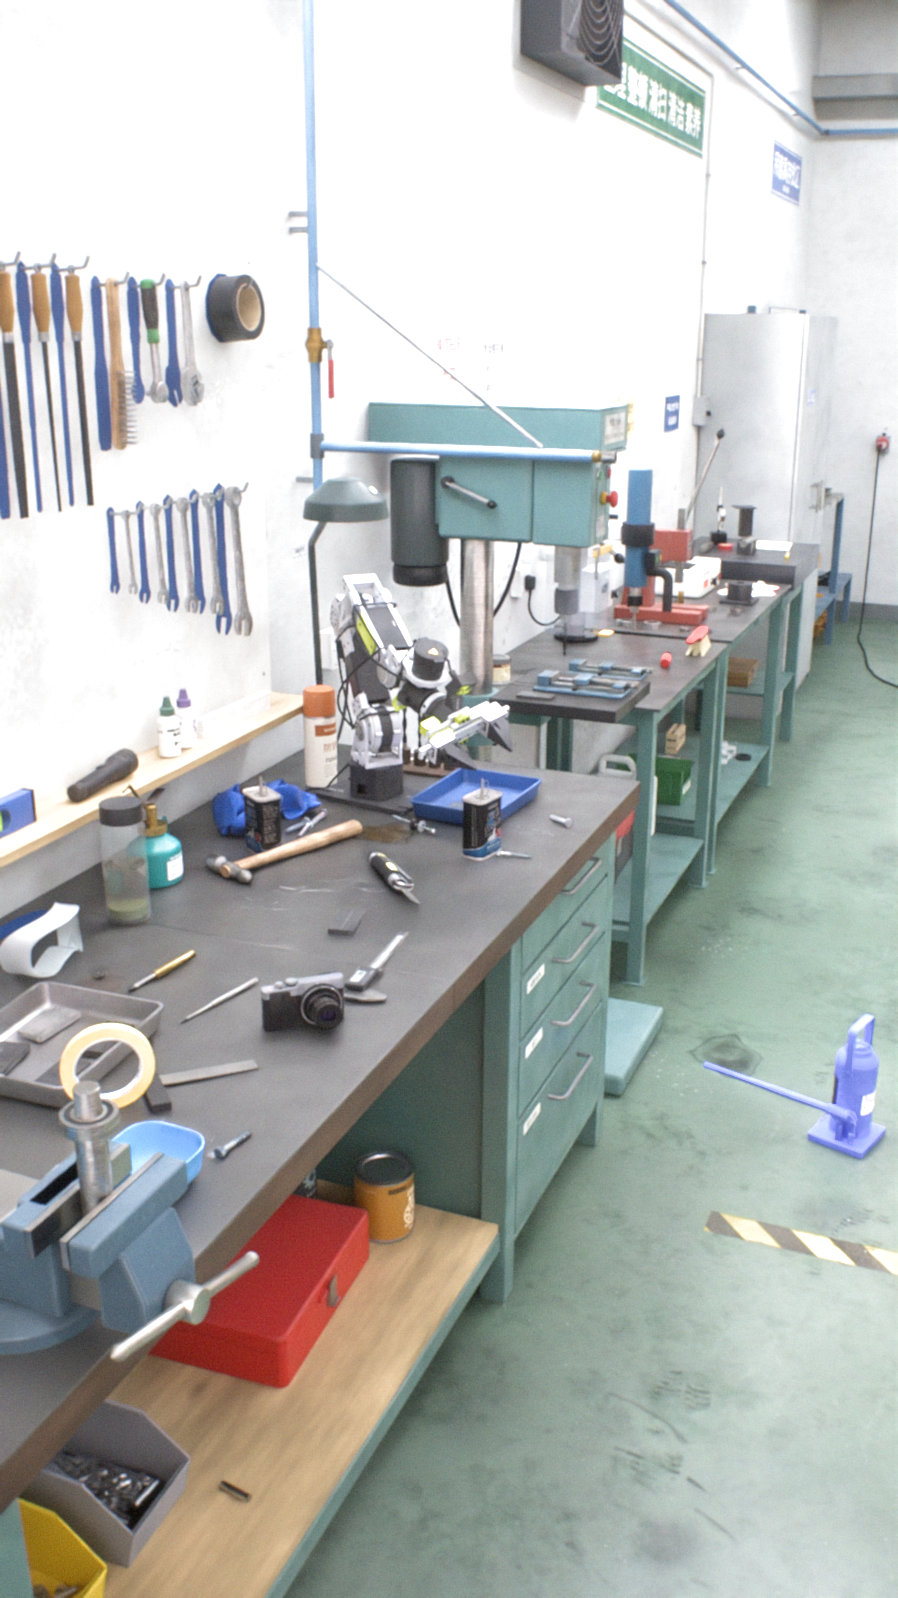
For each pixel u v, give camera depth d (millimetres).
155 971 1985
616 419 3033
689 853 4374
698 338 5967
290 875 2368
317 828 2588
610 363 4829
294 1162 1579
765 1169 3025
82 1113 1210
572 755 5010
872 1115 3232
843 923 4277
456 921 2189
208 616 2617
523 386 4064
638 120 4753
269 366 2736
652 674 3942
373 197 3043
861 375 8329
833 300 8259
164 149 2322
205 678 2636
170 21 2285
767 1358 2461
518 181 3820
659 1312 2581
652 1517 2123
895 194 7949
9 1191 1315
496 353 3823
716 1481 2191
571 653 4187
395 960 2054
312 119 2644
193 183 2414
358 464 3151
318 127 2782
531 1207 2685
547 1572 2025
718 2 5591
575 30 3808
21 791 2101
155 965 2033
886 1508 2133
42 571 2155
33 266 2001
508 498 3095
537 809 2693
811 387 6123
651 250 5126
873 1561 2037
